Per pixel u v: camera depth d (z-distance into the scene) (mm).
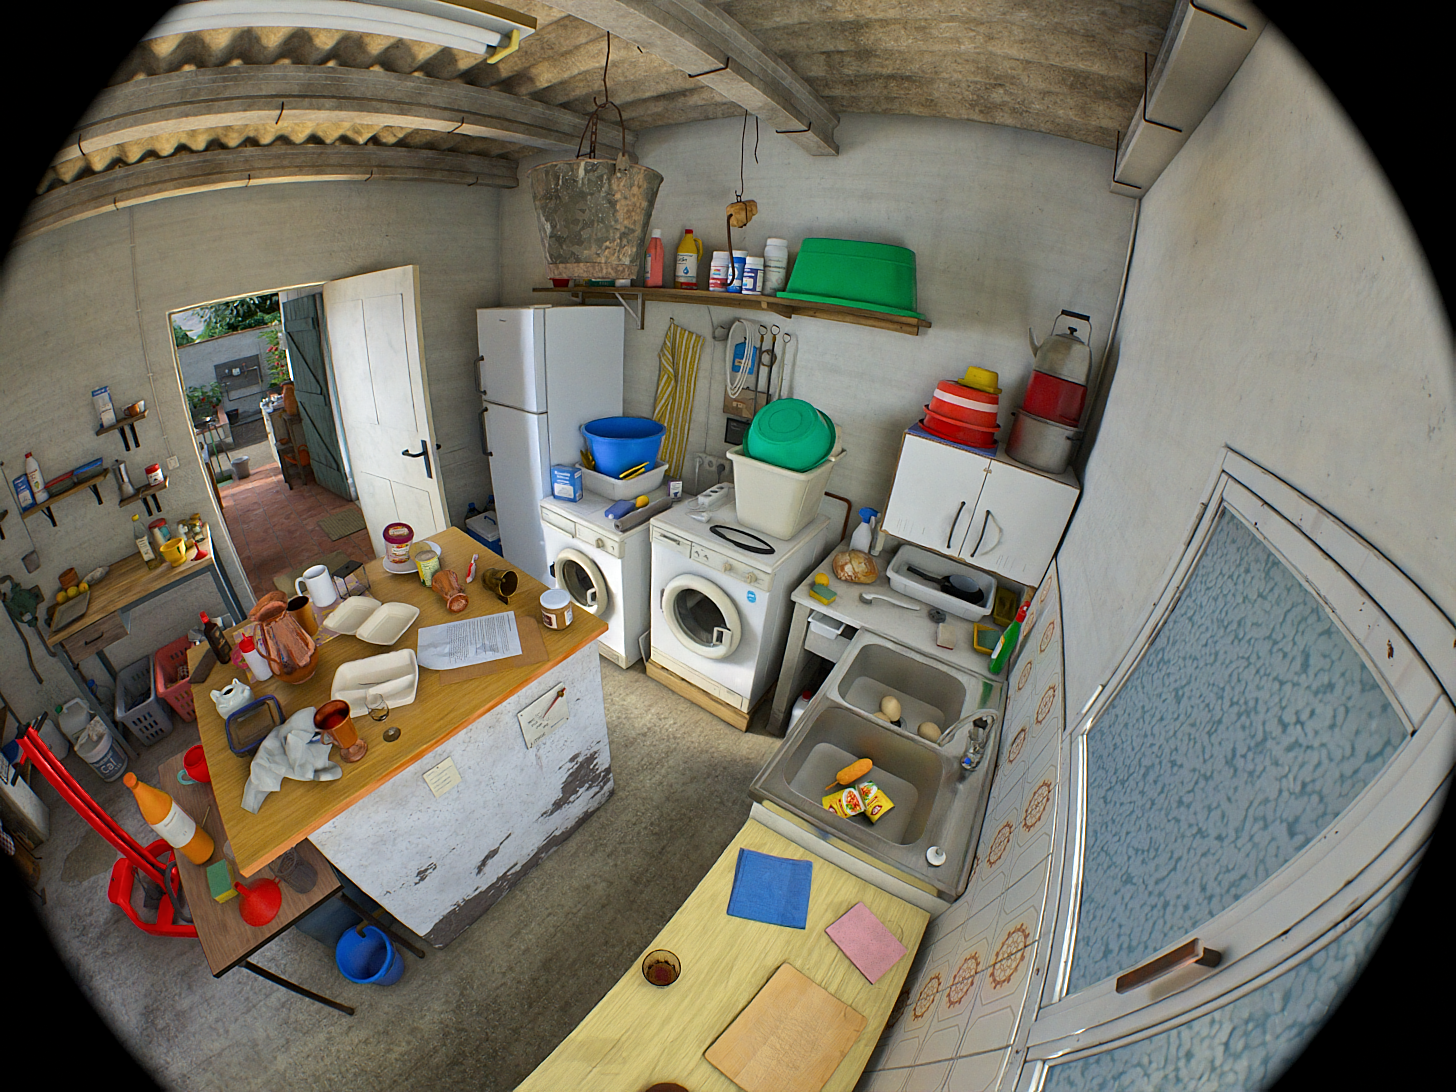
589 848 1623
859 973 751
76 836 769
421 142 1798
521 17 506
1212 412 499
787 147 1631
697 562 1925
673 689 2406
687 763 2033
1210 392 512
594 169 809
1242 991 119
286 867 753
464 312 2853
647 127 1843
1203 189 510
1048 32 581
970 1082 324
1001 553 1522
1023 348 1495
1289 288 280
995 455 1452
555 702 1289
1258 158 285
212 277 1431
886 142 1419
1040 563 1448
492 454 2535
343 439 3667
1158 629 539
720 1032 644
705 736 2177
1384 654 124
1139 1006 200
